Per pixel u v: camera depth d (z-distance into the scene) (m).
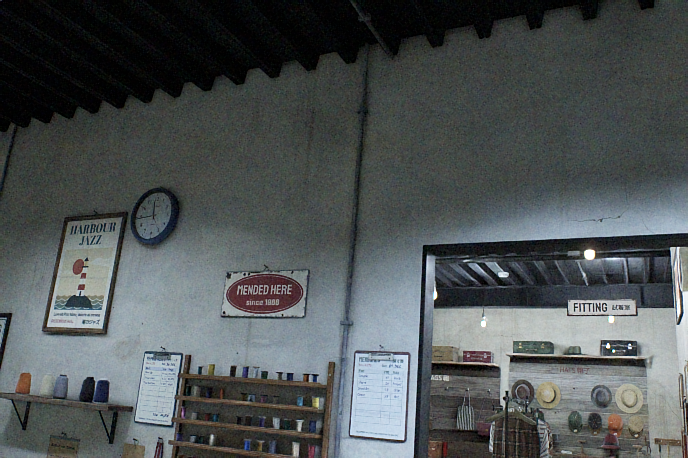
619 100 2.117
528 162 2.200
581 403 7.289
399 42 2.594
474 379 7.925
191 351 2.618
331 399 2.262
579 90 2.192
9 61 2.886
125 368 2.753
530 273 6.656
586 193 2.078
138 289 2.855
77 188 3.258
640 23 2.161
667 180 1.974
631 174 2.029
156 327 2.741
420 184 2.365
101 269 2.989
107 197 3.131
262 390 2.411
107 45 2.682
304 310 2.425
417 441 2.089
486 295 7.228
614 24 2.203
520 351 7.519
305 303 2.432
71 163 3.342
